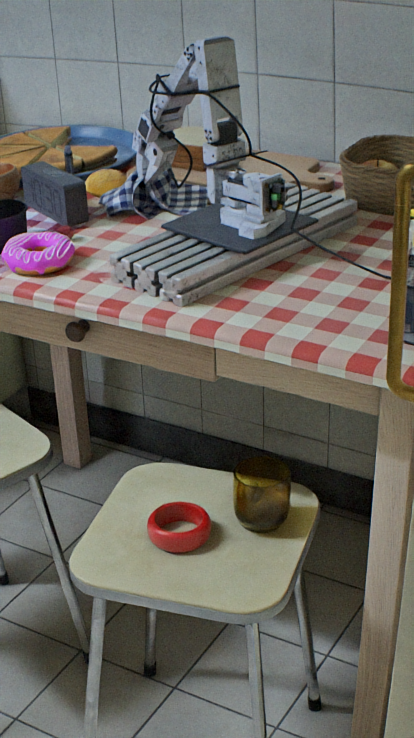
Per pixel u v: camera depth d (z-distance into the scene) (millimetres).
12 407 2722
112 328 1509
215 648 1980
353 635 1972
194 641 2000
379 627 1515
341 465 2234
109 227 1650
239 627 2020
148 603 1416
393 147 1714
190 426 2418
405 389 814
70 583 1873
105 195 1711
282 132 1897
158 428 2467
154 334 1472
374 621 1514
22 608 2118
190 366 1466
